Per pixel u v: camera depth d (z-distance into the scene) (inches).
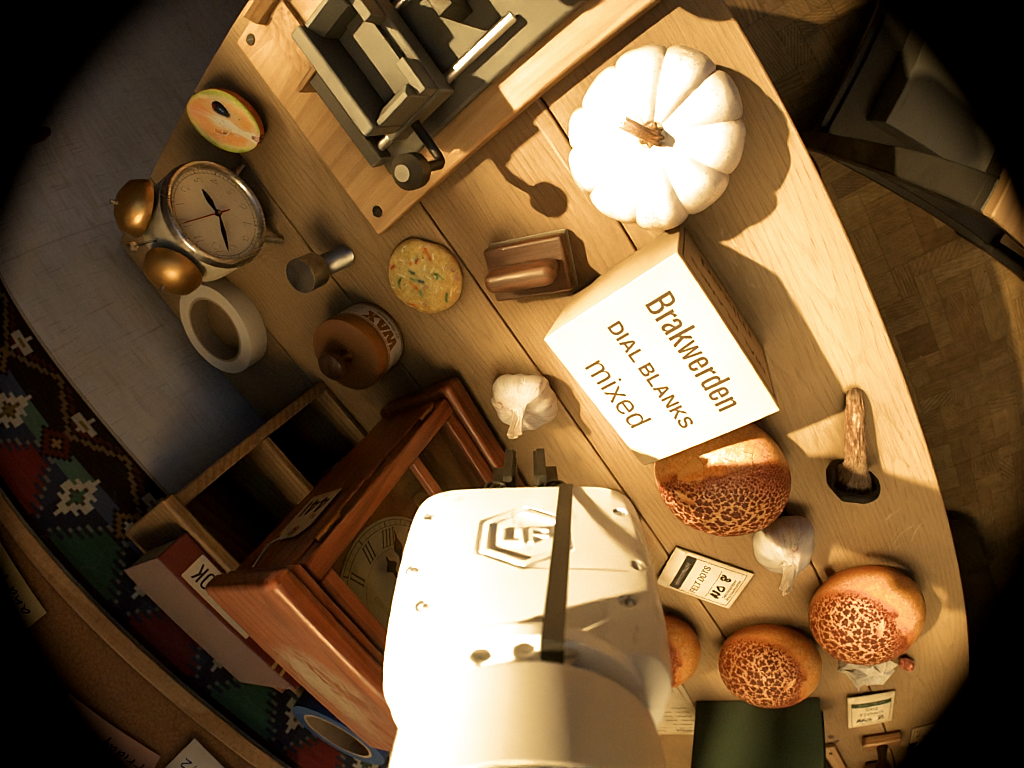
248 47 13.72
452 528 7.60
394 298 17.57
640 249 13.51
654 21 10.77
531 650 5.21
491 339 17.07
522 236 14.77
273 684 15.99
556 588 5.66
